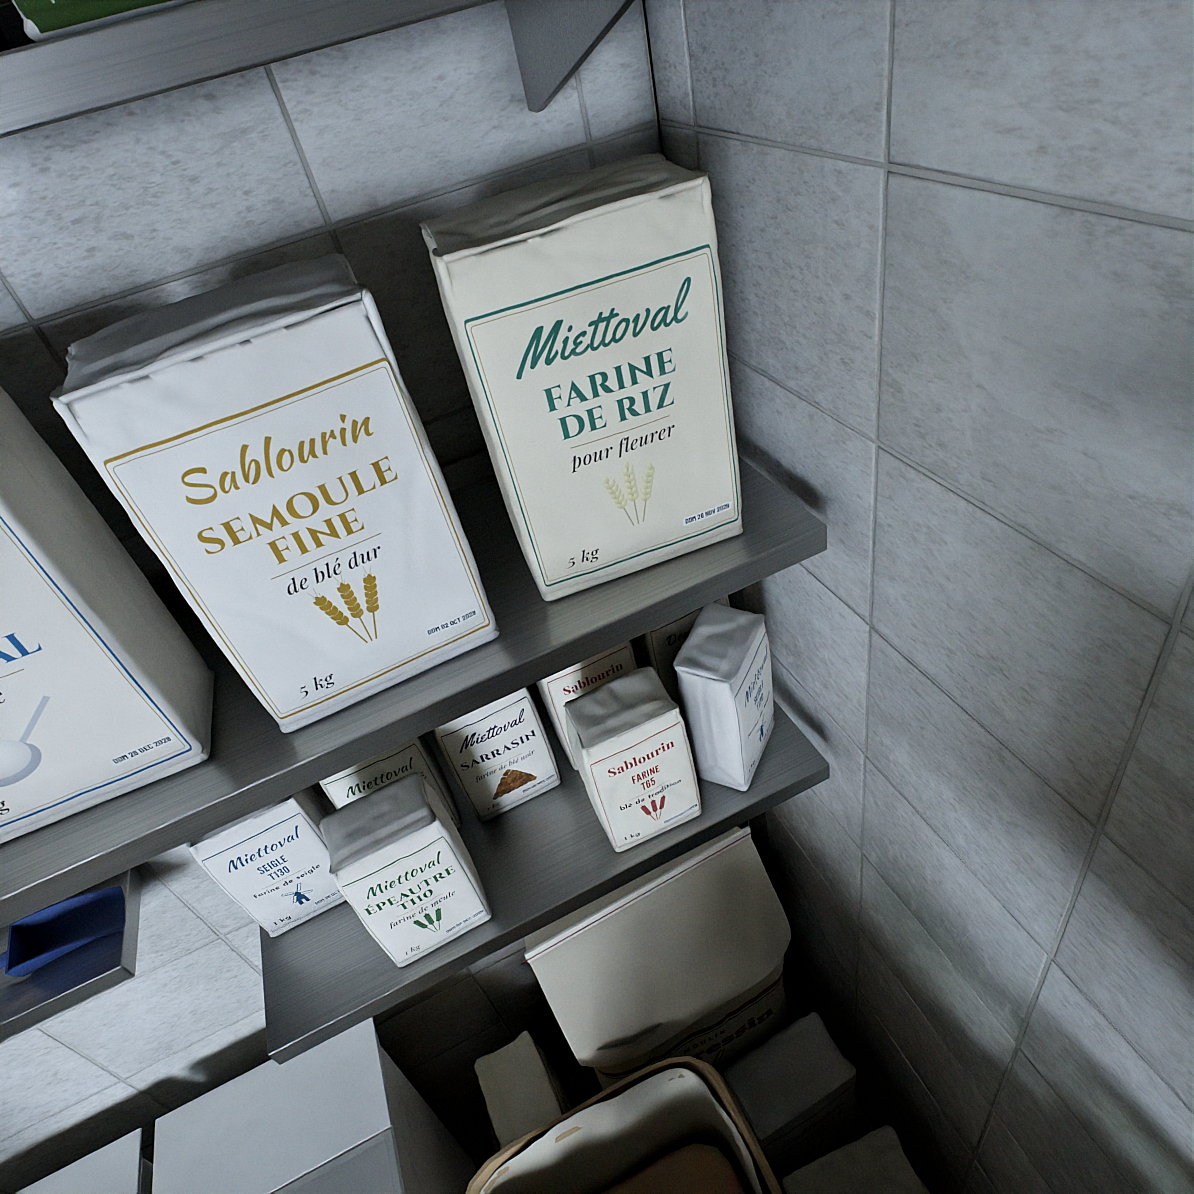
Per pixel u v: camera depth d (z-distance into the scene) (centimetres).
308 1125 108.4
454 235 51.5
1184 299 35.3
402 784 75.1
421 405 79.0
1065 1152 79.8
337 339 47.7
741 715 80.5
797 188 58.0
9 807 56.9
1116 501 43.0
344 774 80.9
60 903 88.9
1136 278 37.0
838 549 73.8
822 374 64.7
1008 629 55.7
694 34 62.4
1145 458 40.3
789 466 76.4
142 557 76.3
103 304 64.0
